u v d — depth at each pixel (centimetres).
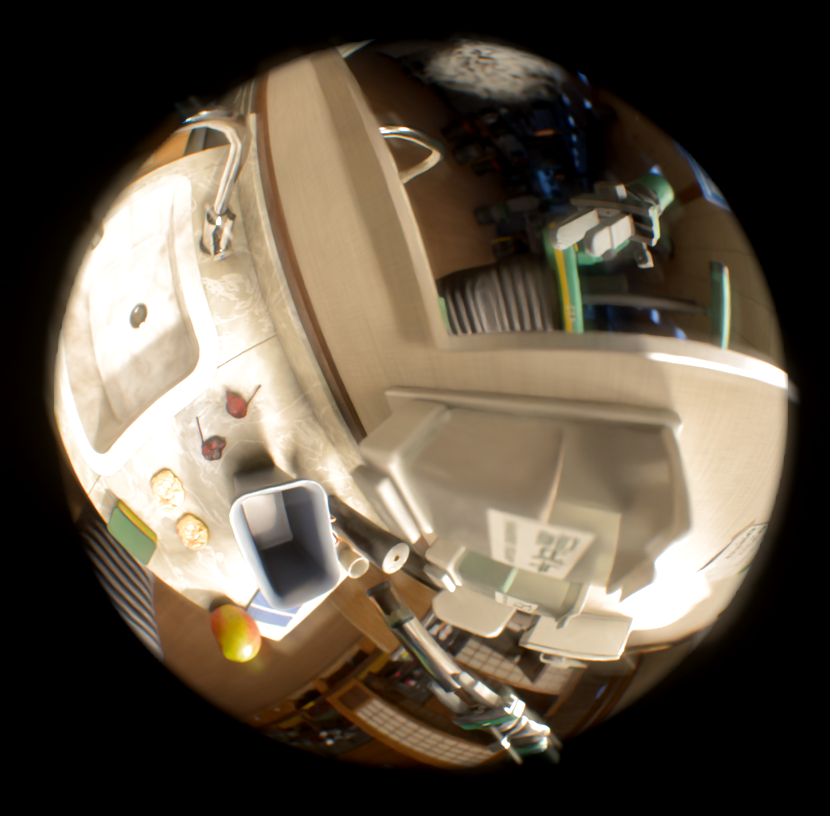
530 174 5.8
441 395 18.4
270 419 32.2
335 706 58.6
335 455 42.9
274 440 32.9
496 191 7.3
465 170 7.2
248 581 25.9
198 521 20.3
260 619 24.6
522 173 6.0
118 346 12.5
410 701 122.4
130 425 12.4
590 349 9.3
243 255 23.5
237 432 27.7
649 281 5.4
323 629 117.5
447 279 11.8
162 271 17.5
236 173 8.3
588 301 8.0
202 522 21.1
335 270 18.9
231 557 24.4
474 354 15.8
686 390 7.0
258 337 29.0
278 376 32.7
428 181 8.5
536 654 63.1
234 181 9.3
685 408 7.4
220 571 21.8
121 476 9.7
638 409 9.6
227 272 22.3
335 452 42.9
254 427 30.0
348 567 40.0
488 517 10.6
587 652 18.2
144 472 13.9
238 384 27.4
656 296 5.5
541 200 6.4
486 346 13.0
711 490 6.1
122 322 12.2
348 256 17.0
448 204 8.9
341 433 34.9
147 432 14.9
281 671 69.8
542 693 86.1
